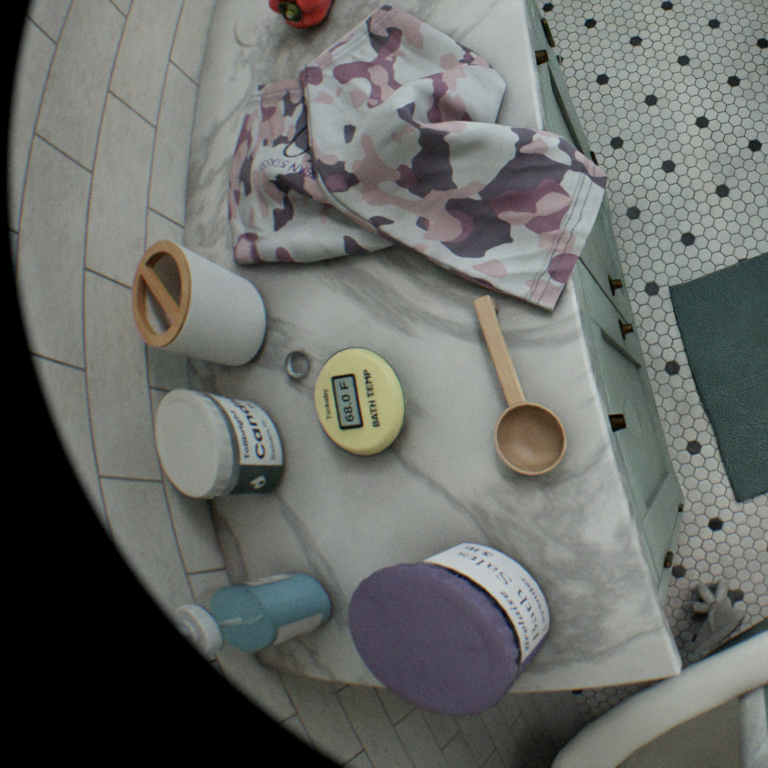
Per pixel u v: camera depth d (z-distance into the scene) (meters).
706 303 1.244
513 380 0.362
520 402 0.357
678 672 0.304
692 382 1.196
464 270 0.393
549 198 0.417
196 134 0.448
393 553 0.329
